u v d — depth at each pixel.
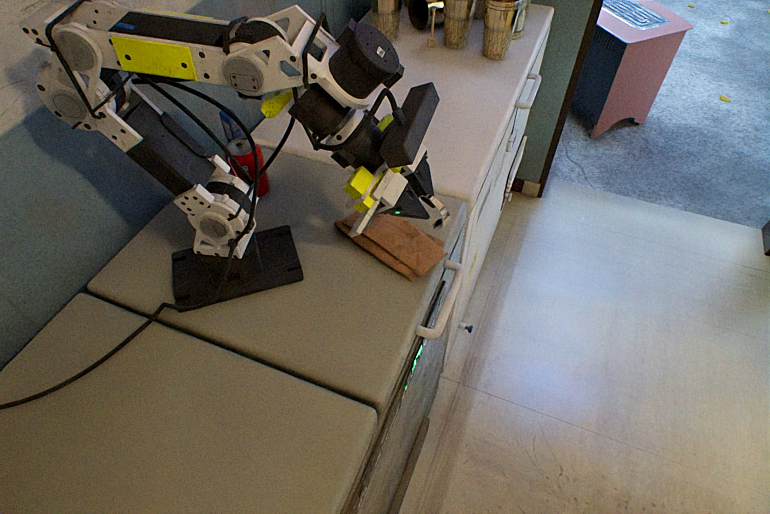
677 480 1.444
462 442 1.522
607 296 1.871
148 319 0.791
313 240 0.892
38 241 0.803
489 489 1.434
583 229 2.097
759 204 2.183
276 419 0.678
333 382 0.716
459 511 1.397
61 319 0.788
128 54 0.521
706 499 1.410
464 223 1.002
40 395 0.698
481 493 1.427
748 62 2.971
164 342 0.759
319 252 0.874
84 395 0.704
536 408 1.590
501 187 1.654
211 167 0.704
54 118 0.768
